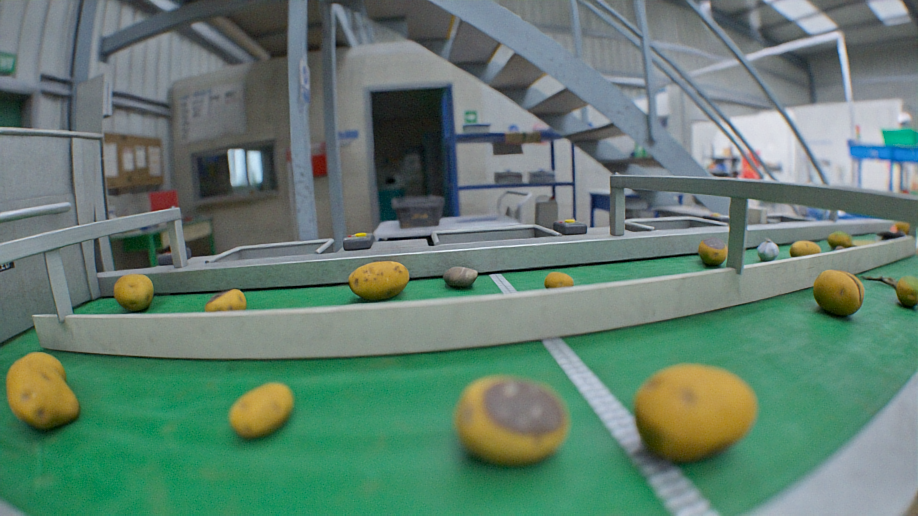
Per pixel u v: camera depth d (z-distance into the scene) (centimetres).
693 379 18.3
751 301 41.5
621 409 24.9
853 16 427.1
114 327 34.1
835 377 20.4
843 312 29.4
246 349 35.9
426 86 360.0
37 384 17.9
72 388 26.2
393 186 750.4
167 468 18.9
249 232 374.9
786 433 17.2
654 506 15.5
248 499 17.7
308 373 34.1
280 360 36.8
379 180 782.8
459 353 37.4
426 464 21.6
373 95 530.6
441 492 19.1
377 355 37.8
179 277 63.1
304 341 36.2
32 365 18.8
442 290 59.5
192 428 23.9
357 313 36.1
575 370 31.7
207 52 413.2
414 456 22.5
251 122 351.5
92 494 14.2
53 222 47.7
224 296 46.1
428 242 603.4
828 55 678.4
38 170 43.1
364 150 368.9
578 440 22.5
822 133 597.8
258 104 348.3
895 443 7.3
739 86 803.9
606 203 304.2
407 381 32.4
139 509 14.6
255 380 32.4
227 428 24.6
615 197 69.3
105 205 69.7
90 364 32.1
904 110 335.1
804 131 659.4
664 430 17.2
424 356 37.2
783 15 621.1
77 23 168.7
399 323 36.6
